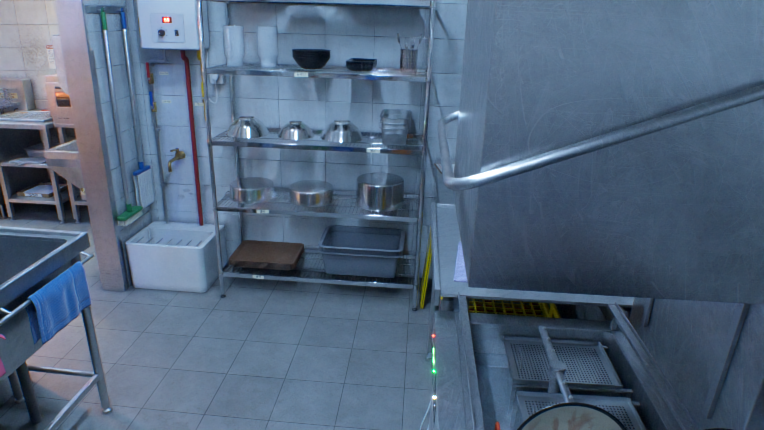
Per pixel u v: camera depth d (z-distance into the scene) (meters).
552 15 0.827
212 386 2.556
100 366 2.265
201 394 2.498
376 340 2.977
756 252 0.940
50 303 1.790
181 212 3.670
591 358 1.605
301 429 2.310
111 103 3.118
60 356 2.720
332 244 3.573
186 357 2.764
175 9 3.001
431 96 3.258
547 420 0.918
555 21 0.830
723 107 0.830
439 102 3.268
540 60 0.853
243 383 2.587
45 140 4.163
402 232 3.489
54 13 4.460
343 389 2.573
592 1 0.815
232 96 3.323
